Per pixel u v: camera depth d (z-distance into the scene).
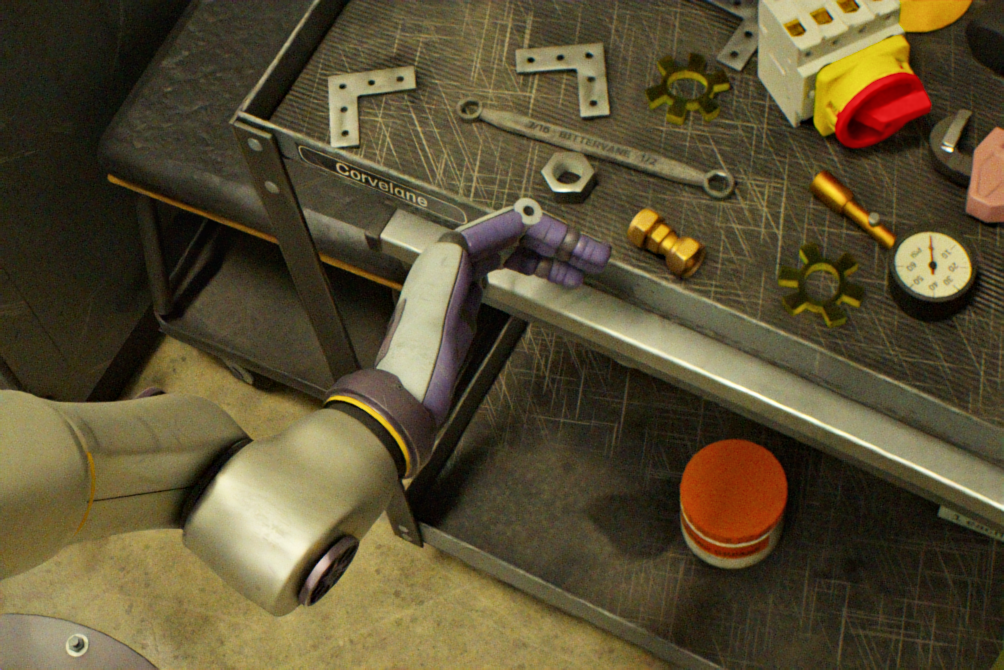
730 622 1.760
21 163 1.817
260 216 1.758
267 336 2.064
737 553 1.741
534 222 1.038
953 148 1.094
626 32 1.221
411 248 1.211
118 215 2.013
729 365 1.115
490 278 1.186
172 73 1.841
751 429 1.834
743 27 1.192
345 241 1.714
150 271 2.012
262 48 1.824
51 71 1.790
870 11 1.076
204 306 2.102
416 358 0.984
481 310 2.005
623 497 1.844
